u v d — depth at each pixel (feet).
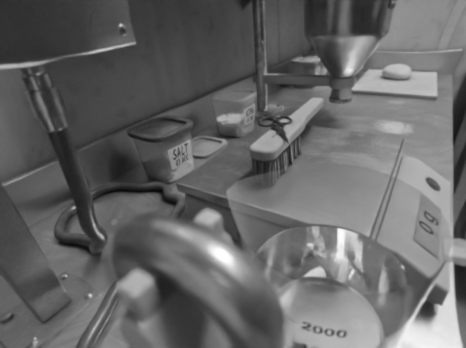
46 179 1.814
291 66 4.529
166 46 2.464
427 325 1.027
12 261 1.005
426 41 4.201
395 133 2.522
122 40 0.769
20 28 0.579
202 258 0.245
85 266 1.451
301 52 4.872
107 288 1.317
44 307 1.140
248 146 1.784
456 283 4.360
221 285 0.237
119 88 2.180
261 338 0.239
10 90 1.593
